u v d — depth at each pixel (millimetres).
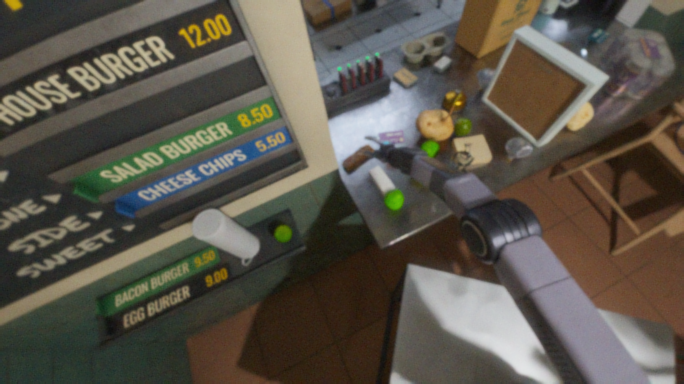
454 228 1703
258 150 543
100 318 748
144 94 360
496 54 1088
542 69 714
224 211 705
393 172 857
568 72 656
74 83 320
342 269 1668
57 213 464
